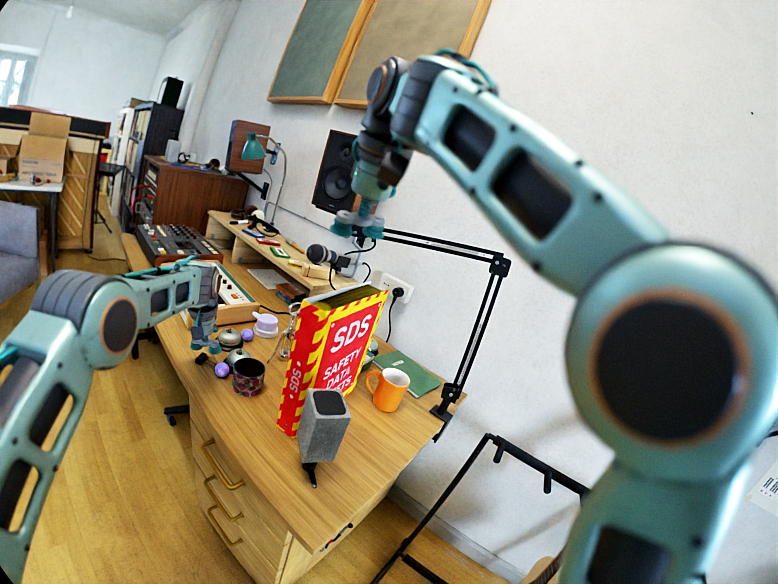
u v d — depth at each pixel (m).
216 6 2.160
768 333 0.051
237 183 1.513
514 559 0.894
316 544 0.359
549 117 0.771
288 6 1.429
